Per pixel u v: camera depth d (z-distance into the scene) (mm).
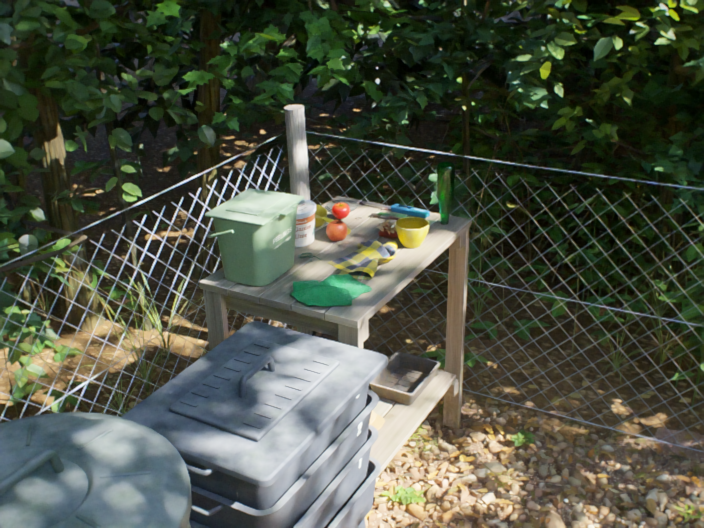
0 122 2342
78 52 2598
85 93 2529
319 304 2097
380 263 2324
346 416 1905
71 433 1436
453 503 2616
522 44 2995
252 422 1722
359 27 3639
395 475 2759
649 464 2757
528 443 2850
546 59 2942
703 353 2950
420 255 2381
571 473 2724
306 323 2159
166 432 1717
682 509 2525
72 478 1334
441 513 2582
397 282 2223
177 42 4307
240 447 1666
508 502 2584
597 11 3811
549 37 3464
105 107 2845
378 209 2724
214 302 2266
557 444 2865
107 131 3279
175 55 4288
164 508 1274
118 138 2780
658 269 3512
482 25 3083
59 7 2829
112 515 1246
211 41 3723
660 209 3460
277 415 1743
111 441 1416
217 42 3740
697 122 3640
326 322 2123
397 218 2628
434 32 3126
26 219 3256
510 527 2522
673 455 2772
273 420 1727
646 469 2726
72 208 3454
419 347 3163
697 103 3435
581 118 4843
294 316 2170
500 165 4113
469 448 2858
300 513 1800
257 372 1899
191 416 1752
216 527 1757
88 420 1481
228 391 1830
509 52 2951
